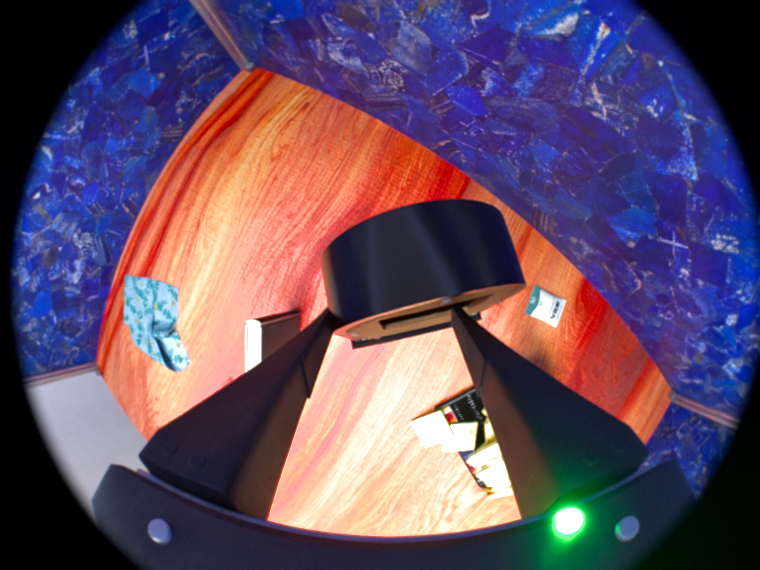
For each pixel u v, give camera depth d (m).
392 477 0.599
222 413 0.063
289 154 0.611
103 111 0.285
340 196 0.606
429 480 0.596
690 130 0.109
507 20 0.175
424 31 0.260
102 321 0.634
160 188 0.625
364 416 0.602
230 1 0.288
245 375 0.085
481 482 0.576
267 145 0.613
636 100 0.148
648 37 0.071
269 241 0.610
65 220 0.331
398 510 0.597
